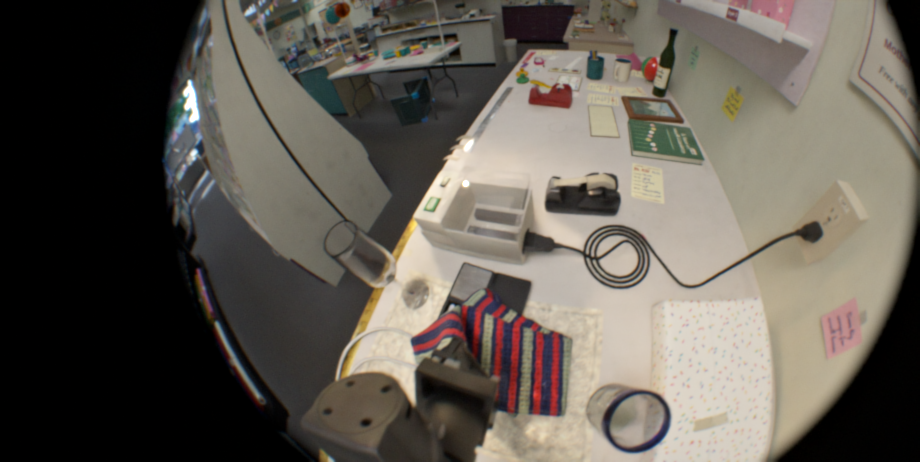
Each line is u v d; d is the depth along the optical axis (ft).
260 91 1.955
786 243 0.921
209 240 3.119
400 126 8.195
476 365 0.637
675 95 2.942
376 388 0.247
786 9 0.785
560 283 1.251
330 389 0.203
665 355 0.766
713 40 1.822
